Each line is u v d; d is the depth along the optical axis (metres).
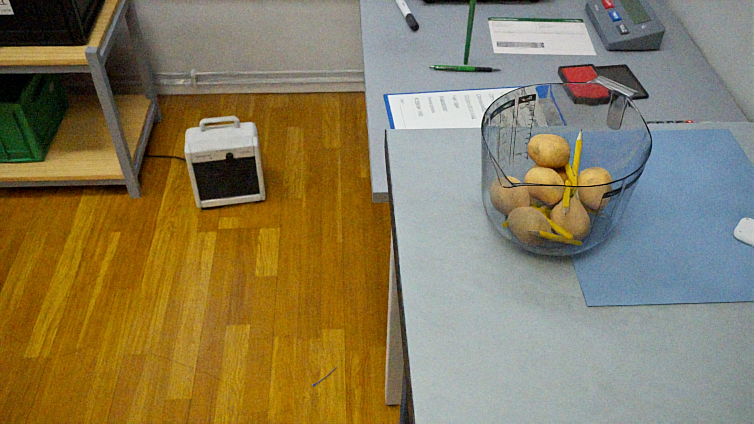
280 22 2.435
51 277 1.968
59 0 1.810
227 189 2.127
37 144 2.116
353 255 2.046
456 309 0.778
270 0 2.377
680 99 1.350
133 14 2.192
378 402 1.705
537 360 0.732
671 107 1.331
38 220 2.126
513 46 1.477
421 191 0.915
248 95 2.608
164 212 2.160
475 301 0.787
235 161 2.060
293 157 2.358
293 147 2.395
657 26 1.453
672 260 0.833
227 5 2.381
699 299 0.792
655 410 0.693
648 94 1.345
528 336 0.754
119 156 2.083
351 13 2.426
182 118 2.501
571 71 1.389
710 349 0.746
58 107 2.292
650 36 1.447
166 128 2.458
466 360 0.731
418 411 0.688
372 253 2.053
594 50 1.471
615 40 1.454
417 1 1.611
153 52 2.490
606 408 0.694
